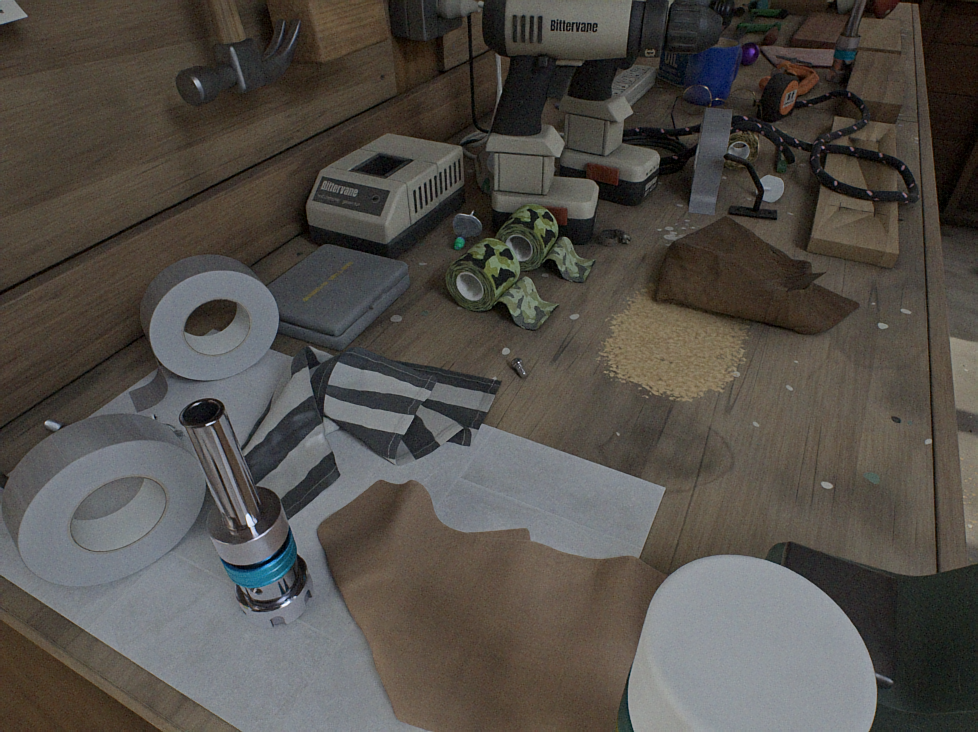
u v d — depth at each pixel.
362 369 0.534
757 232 0.749
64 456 0.340
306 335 0.580
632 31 0.589
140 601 0.384
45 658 0.632
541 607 0.376
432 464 0.469
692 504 0.440
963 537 0.418
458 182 0.771
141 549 0.393
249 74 0.556
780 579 0.187
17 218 0.487
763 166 0.903
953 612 0.272
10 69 0.455
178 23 0.561
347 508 0.434
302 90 0.716
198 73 0.516
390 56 0.839
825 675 0.165
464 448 0.481
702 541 0.417
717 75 1.075
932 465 0.466
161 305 0.480
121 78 0.529
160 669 0.352
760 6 1.713
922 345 0.578
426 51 0.928
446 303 0.636
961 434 1.736
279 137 0.705
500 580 0.385
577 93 0.774
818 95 1.161
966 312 2.190
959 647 0.258
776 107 1.025
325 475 0.455
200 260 0.502
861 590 0.292
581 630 0.363
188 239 0.612
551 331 0.598
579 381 0.542
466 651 0.347
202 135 0.616
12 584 0.394
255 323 0.536
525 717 0.323
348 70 0.775
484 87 1.049
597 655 0.343
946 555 0.407
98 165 0.533
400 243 0.691
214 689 0.343
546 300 0.639
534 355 0.570
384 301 0.619
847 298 0.635
